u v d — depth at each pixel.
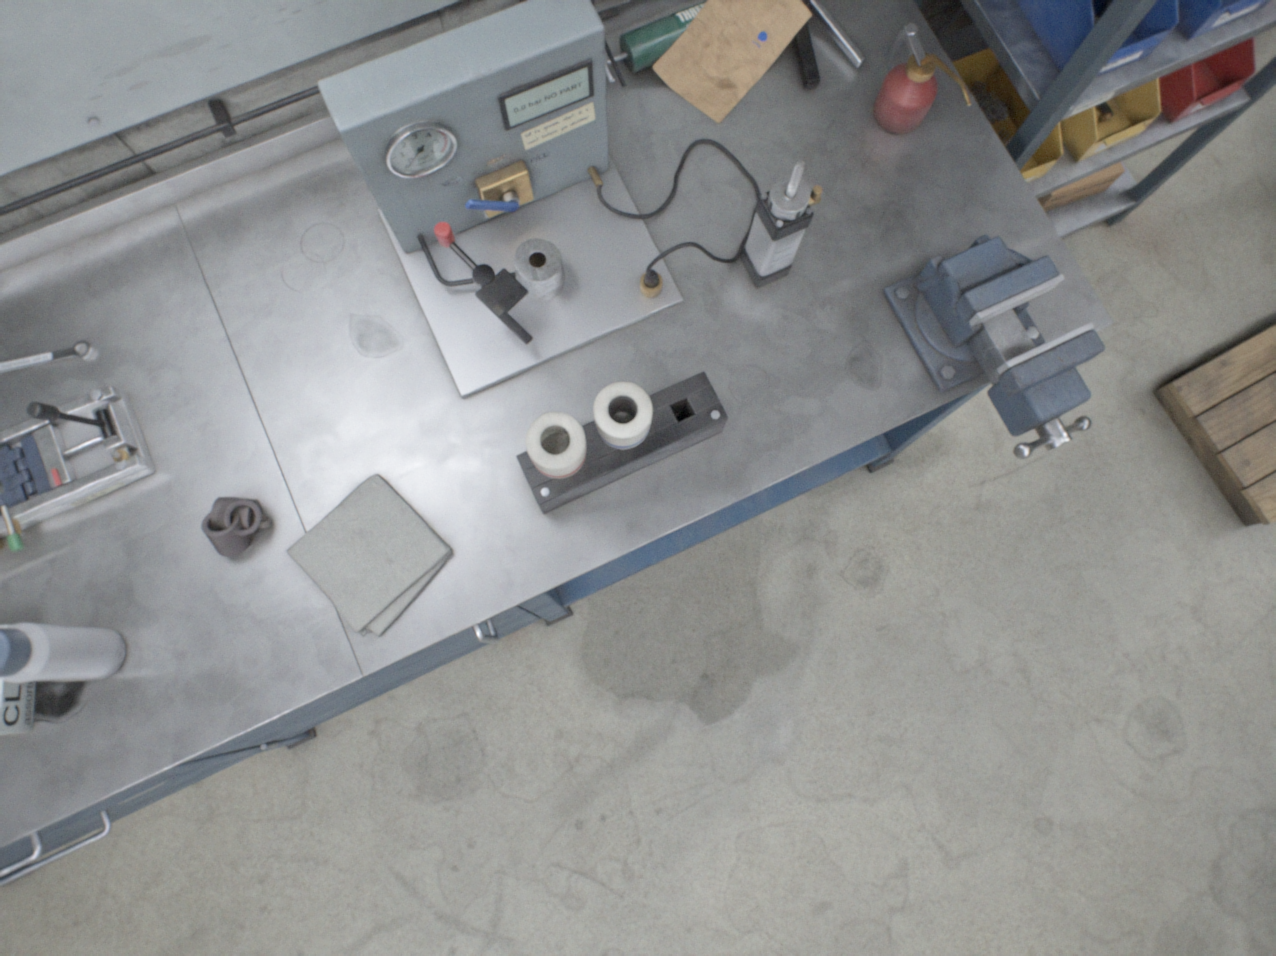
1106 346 2.173
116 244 1.203
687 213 1.234
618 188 1.227
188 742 1.063
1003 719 1.969
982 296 1.055
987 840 1.911
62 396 1.154
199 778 1.717
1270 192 2.279
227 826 1.879
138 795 1.500
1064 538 2.063
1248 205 2.269
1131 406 2.140
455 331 1.174
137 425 1.140
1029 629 2.014
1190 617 2.030
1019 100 1.663
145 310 1.183
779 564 2.033
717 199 1.240
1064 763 1.951
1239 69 1.690
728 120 1.269
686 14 1.243
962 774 1.940
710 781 1.924
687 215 1.234
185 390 1.160
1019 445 1.046
